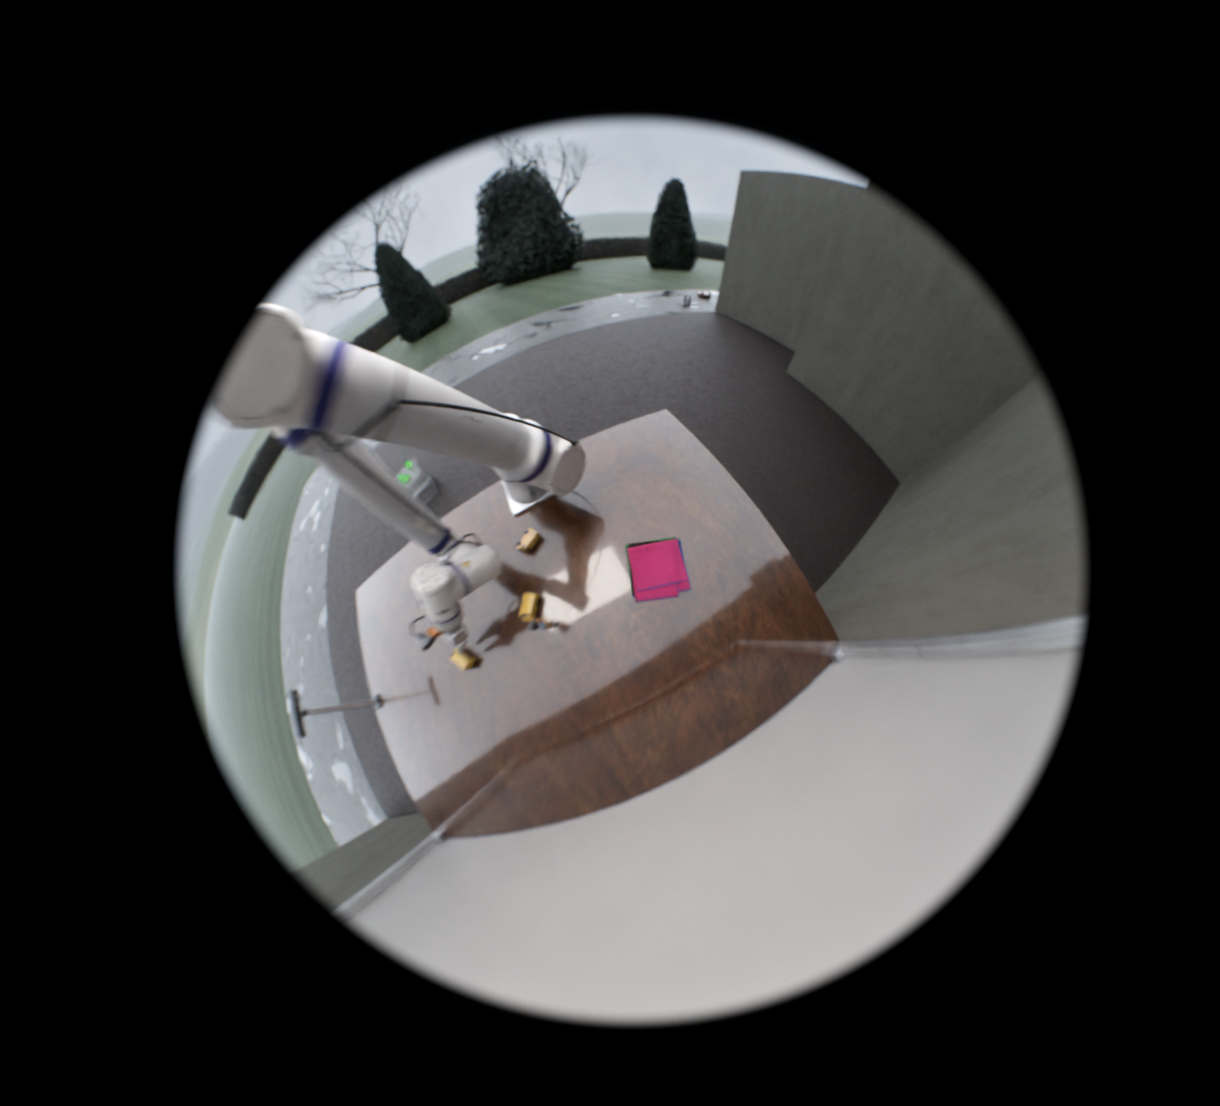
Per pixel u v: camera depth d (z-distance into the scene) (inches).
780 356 99.47
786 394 84.35
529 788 20.54
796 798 10.36
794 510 64.40
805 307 72.61
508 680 24.74
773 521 63.27
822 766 11.55
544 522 30.61
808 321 78.90
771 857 6.83
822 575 58.07
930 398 35.70
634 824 15.74
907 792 4.62
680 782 20.04
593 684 24.66
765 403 80.82
